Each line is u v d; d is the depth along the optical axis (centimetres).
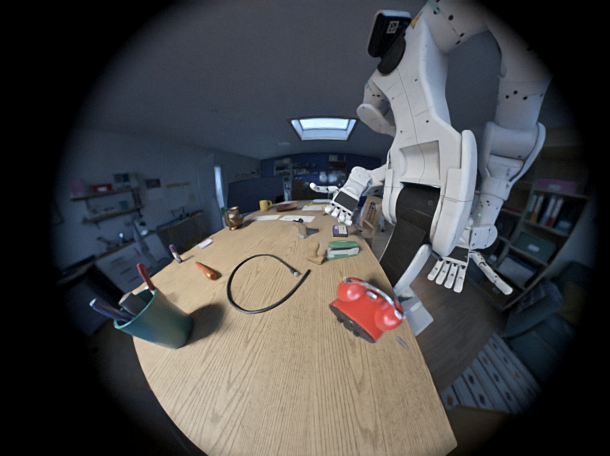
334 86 54.9
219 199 324.6
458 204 7.1
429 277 12.0
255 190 162.2
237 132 120.7
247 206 153.0
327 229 50.1
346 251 30.0
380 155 333.8
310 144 288.5
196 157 95.5
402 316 5.2
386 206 25.8
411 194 18.2
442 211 10.1
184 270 13.5
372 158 379.3
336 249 31.2
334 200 31.5
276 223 57.2
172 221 69.2
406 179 18.5
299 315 14.0
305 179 431.5
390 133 27.9
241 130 120.0
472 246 10.5
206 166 111.6
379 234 207.4
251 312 12.0
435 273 11.7
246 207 152.0
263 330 9.9
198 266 16.2
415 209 17.0
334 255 30.5
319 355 7.4
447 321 27.7
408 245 19.6
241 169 279.6
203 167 111.0
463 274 7.3
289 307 15.4
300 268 26.1
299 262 28.3
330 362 6.3
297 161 397.2
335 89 60.3
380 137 188.0
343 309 9.0
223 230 46.0
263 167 401.3
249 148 225.7
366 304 8.7
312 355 7.3
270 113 99.3
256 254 29.8
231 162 220.5
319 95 73.0
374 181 37.6
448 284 8.0
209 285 13.9
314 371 5.0
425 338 26.5
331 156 363.3
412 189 18.4
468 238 11.0
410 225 19.6
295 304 16.2
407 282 21.6
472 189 6.1
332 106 99.3
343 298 9.4
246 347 6.1
